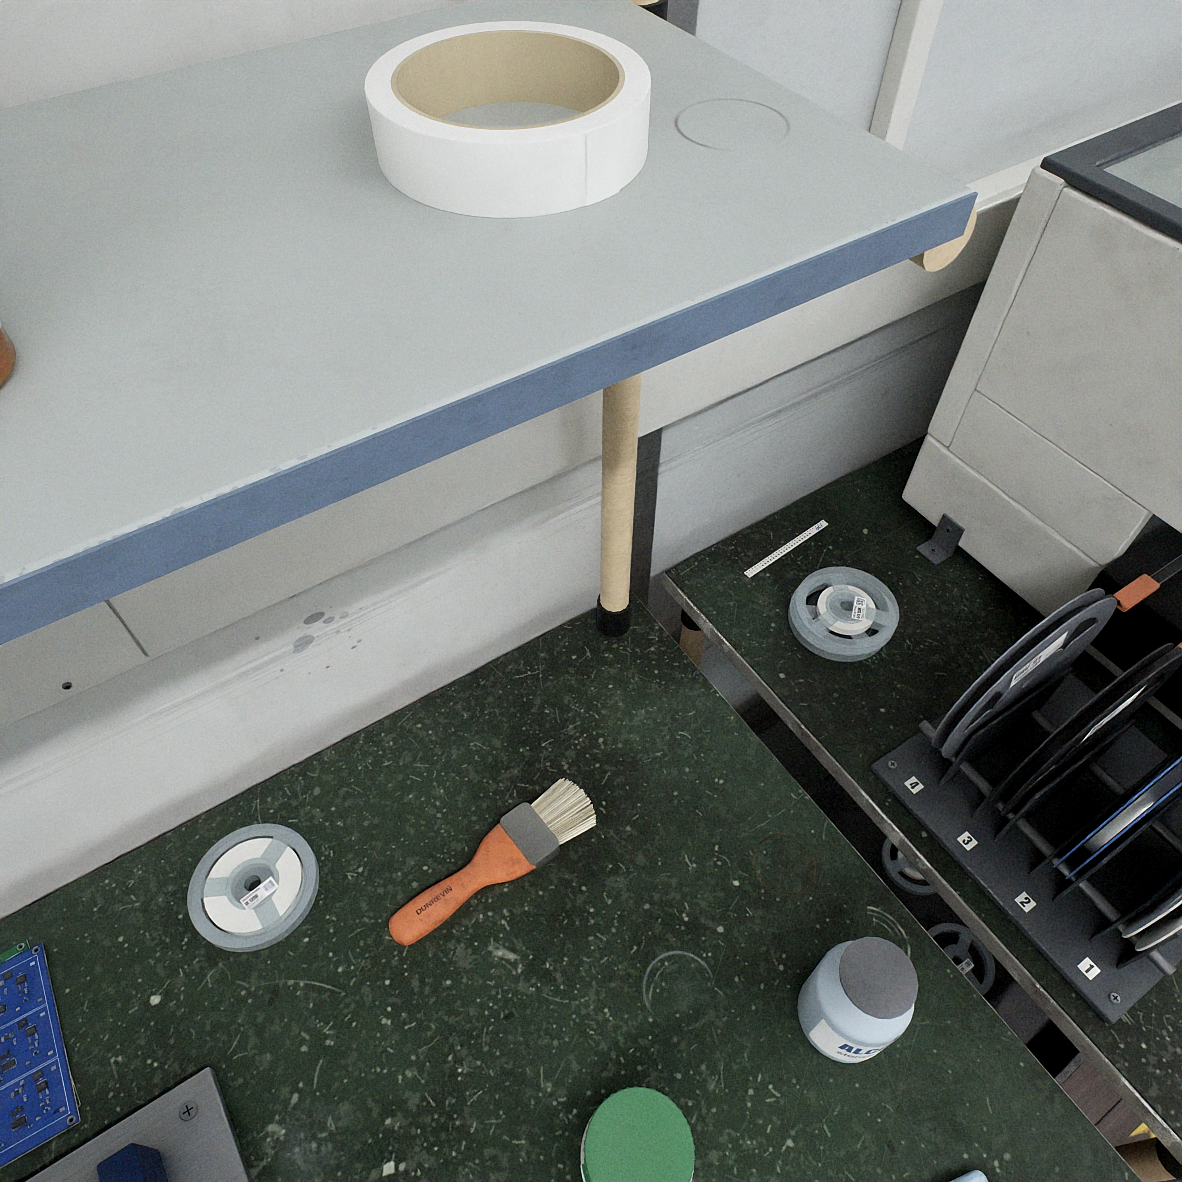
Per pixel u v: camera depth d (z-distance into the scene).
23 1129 0.599
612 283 0.271
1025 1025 1.146
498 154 0.277
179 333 0.255
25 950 0.672
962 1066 0.628
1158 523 0.803
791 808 0.748
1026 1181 0.585
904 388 1.017
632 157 0.303
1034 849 0.719
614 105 0.291
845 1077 0.623
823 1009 0.583
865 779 0.765
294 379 0.242
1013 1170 0.589
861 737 0.791
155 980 0.662
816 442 0.986
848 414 0.984
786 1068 0.626
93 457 0.223
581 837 0.732
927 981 0.663
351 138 0.329
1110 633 0.768
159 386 0.240
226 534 0.223
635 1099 0.557
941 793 0.749
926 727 0.754
